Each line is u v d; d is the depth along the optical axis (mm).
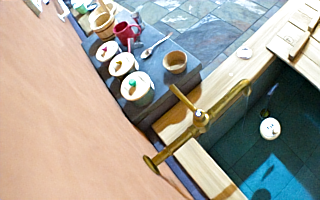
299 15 740
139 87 681
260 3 1557
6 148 105
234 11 1618
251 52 766
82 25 1552
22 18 331
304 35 649
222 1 1739
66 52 555
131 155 399
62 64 420
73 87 380
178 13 1863
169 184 482
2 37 197
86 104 382
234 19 1570
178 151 695
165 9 1974
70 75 422
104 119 425
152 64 802
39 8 478
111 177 236
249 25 1480
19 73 196
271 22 803
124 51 907
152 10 2046
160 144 754
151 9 2064
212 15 1686
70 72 440
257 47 771
